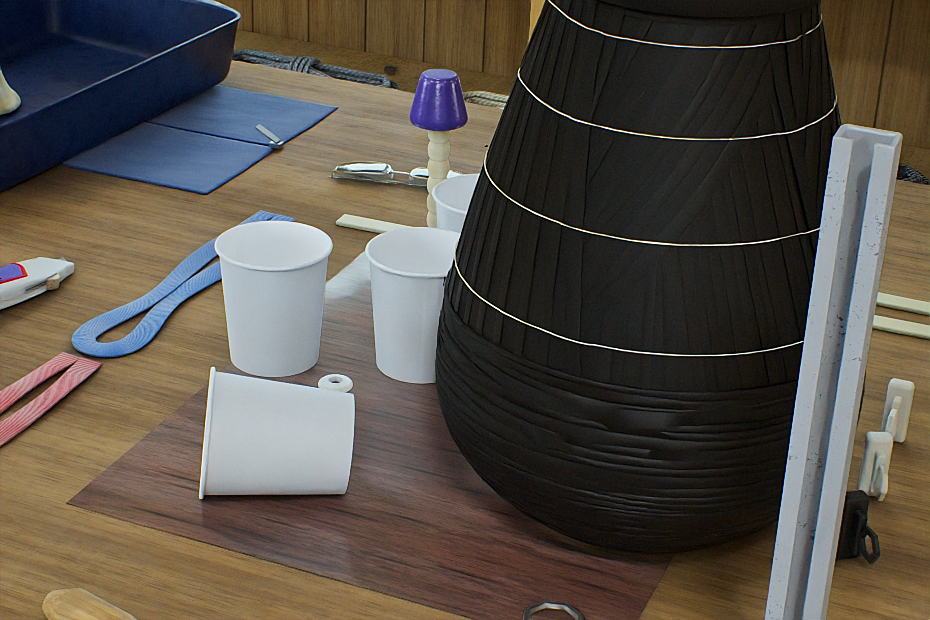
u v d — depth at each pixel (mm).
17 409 1226
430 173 1422
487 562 1081
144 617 1018
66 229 1502
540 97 999
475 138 1737
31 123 1555
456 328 1062
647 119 958
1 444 1178
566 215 985
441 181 1388
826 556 822
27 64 1849
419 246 1309
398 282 1242
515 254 1011
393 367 1280
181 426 1212
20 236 1485
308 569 1066
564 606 1036
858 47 3469
